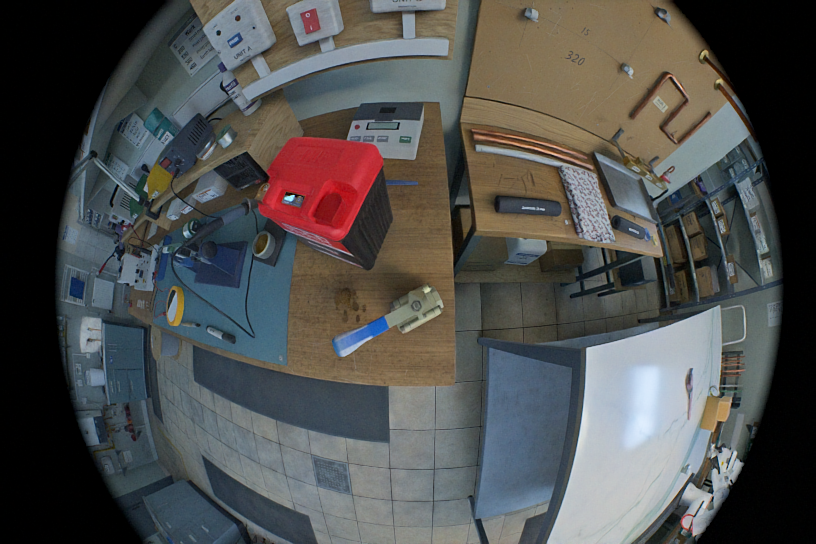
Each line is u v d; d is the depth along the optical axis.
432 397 1.092
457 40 0.267
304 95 0.375
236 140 0.243
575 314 1.172
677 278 0.939
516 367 0.900
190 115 0.217
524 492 0.737
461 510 0.906
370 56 0.171
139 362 0.832
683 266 0.966
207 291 0.343
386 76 0.369
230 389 1.059
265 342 0.322
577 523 0.198
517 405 0.860
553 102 0.355
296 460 0.978
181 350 1.100
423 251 0.356
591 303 1.184
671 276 0.438
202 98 0.199
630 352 0.289
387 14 0.119
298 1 0.069
